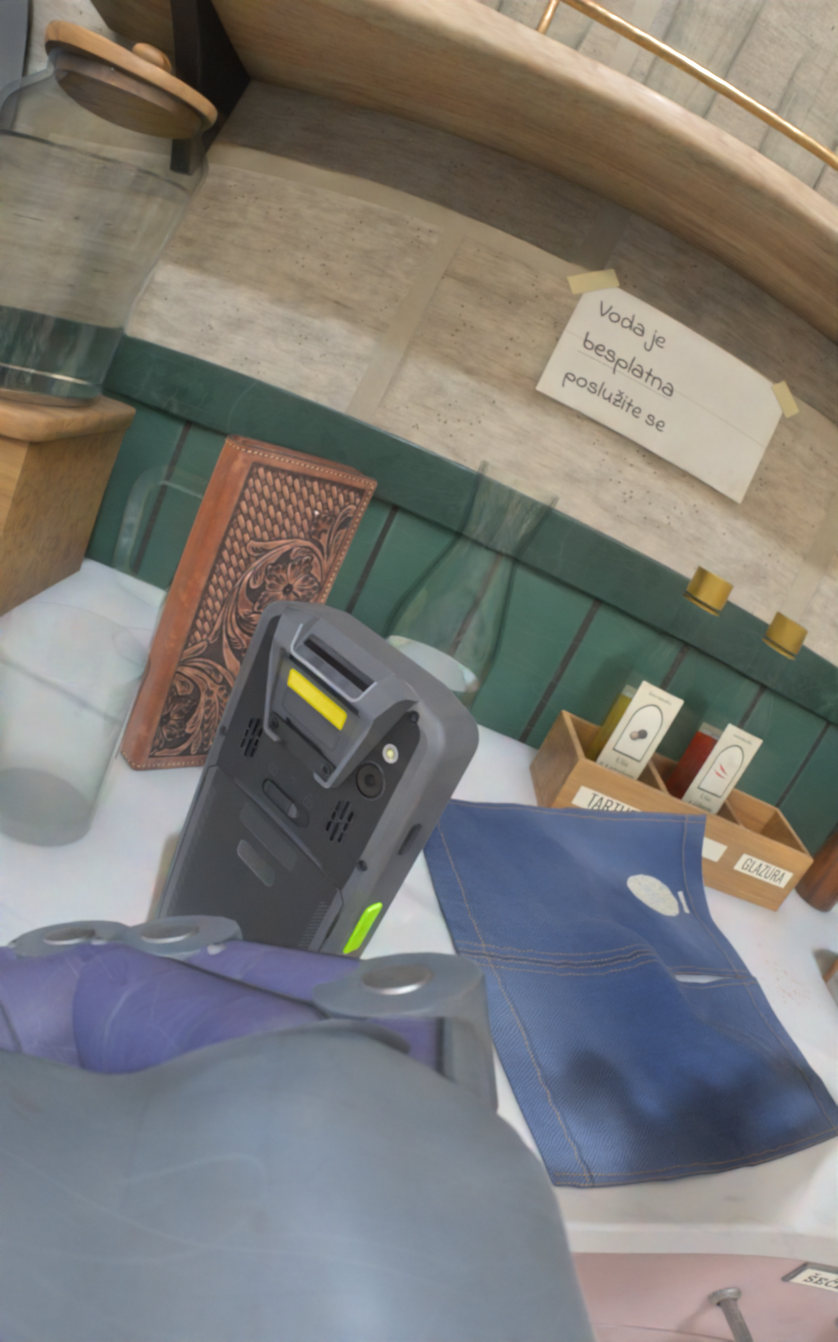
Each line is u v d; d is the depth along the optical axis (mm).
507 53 322
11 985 80
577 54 318
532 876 478
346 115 496
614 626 669
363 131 504
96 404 512
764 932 551
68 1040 79
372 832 194
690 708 697
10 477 412
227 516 352
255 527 368
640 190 464
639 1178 266
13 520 434
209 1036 66
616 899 496
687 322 565
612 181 473
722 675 684
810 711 689
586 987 393
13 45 444
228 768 226
